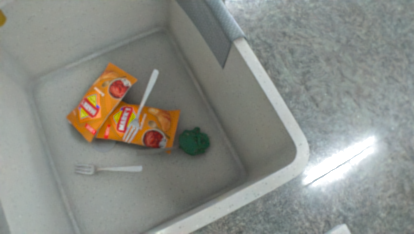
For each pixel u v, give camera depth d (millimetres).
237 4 1727
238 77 643
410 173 1435
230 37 607
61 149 791
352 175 1423
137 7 824
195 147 792
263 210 1355
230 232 1318
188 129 825
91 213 741
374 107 1550
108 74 804
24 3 643
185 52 868
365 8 1779
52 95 841
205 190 774
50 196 686
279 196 1379
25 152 664
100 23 808
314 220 1346
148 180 776
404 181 1420
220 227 1324
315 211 1360
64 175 769
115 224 735
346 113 1531
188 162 796
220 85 740
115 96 777
